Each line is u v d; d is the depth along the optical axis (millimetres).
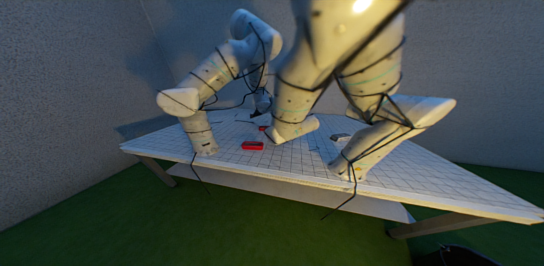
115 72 1120
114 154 1234
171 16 1224
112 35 1056
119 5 1059
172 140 782
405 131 319
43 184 889
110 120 1155
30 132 805
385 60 212
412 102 292
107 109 1121
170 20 1249
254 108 1727
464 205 402
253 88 721
